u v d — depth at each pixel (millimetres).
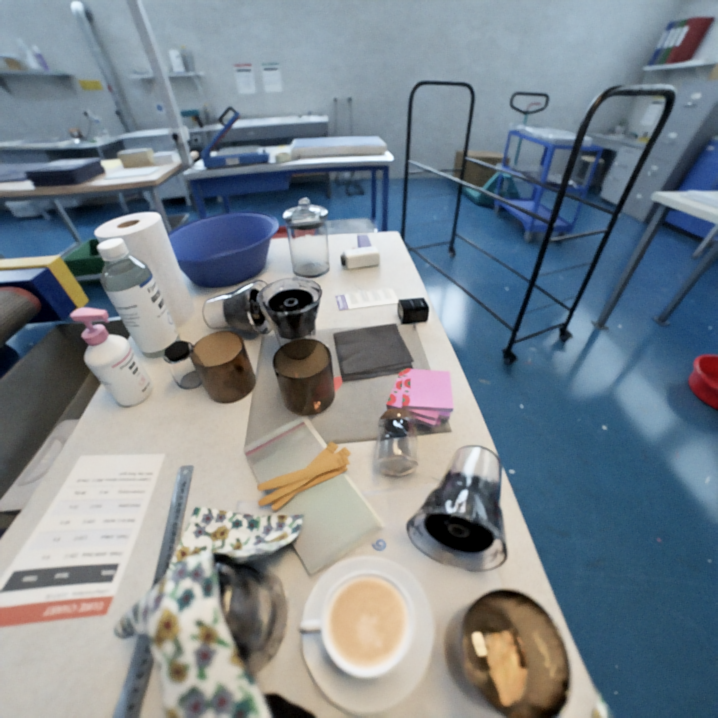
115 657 299
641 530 1113
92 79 3375
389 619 283
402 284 825
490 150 4442
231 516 408
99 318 434
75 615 323
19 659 299
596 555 1059
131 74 3384
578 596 971
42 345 957
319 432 509
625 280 1784
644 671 841
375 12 3274
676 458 1328
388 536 395
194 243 909
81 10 2956
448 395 502
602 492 1229
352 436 504
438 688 284
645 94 1015
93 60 3276
